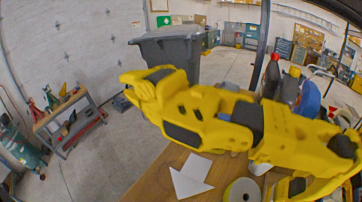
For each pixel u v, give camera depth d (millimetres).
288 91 242
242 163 272
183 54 1193
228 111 114
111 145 1255
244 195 195
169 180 257
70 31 1042
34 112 653
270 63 367
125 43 2006
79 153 1101
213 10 4831
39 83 840
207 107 87
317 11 1754
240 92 553
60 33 916
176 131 86
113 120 1629
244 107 87
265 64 3229
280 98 258
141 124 1545
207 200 206
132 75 123
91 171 930
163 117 83
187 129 77
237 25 4516
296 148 53
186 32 1147
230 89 574
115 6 1483
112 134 1403
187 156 314
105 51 1710
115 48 1862
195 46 1191
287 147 52
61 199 525
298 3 2220
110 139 1332
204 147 80
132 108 1845
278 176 199
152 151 1200
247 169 253
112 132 1432
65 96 1045
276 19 3372
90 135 1372
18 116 558
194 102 93
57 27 833
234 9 4250
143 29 2235
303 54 3020
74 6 902
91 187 774
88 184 793
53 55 941
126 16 1766
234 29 4854
